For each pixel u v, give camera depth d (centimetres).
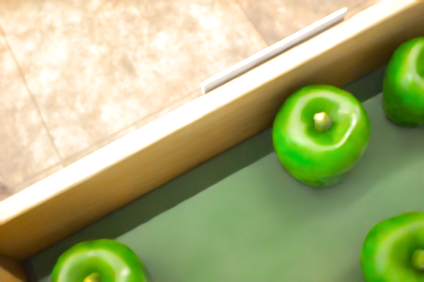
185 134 43.6
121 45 140.4
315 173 43.3
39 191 40.9
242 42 137.6
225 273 47.6
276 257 47.8
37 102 136.1
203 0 143.5
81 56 140.2
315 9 139.5
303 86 47.8
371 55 49.8
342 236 48.0
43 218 43.5
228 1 142.7
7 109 136.1
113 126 131.7
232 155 51.8
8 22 146.3
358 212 48.6
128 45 140.2
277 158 51.3
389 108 48.8
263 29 138.5
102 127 131.8
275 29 138.2
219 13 141.5
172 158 46.6
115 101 134.3
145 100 133.7
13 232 42.8
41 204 41.0
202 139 46.4
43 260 49.5
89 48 140.9
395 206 48.6
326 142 42.4
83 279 41.5
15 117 135.0
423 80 44.7
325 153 42.0
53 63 140.1
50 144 131.3
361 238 47.8
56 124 133.2
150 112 132.3
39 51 141.9
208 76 134.7
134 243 49.3
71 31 143.4
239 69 43.3
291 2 140.9
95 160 41.5
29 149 131.3
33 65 140.4
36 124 133.7
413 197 48.7
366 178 49.8
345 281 46.5
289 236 48.4
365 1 139.1
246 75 43.2
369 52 48.9
